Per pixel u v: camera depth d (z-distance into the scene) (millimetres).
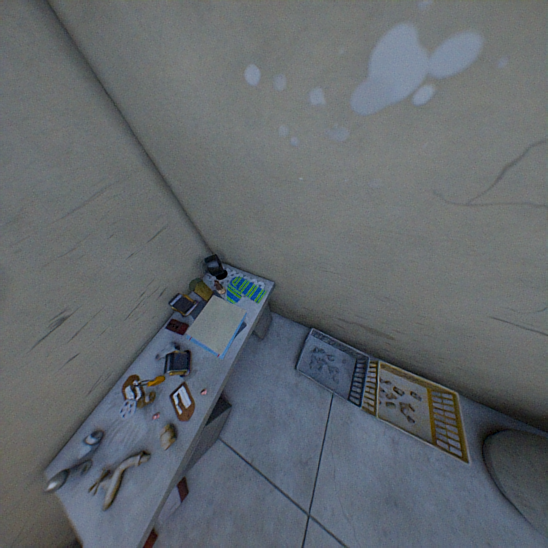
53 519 558
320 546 689
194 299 782
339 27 167
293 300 891
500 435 750
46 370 416
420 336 595
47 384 427
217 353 623
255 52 208
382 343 816
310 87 211
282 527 726
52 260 365
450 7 137
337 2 157
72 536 650
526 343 396
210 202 508
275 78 219
